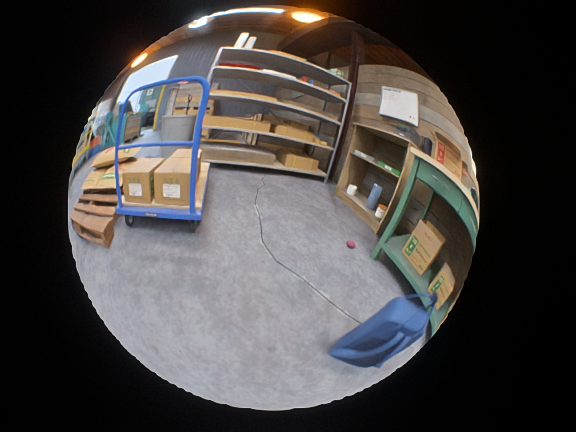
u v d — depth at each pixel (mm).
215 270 787
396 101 1307
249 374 332
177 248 833
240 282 763
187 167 856
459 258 501
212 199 1399
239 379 293
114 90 2082
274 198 1674
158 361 190
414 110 1064
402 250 957
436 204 1023
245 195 1597
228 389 210
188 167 858
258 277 817
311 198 1887
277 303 697
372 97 1728
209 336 463
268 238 1118
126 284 476
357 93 2009
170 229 945
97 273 355
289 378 328
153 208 790
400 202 907
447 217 847
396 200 1308
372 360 285
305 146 3560
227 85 5502
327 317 650
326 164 2988
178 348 343
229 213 1274
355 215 1762
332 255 1087
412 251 857
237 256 914
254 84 5781
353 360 353
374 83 1578
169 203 835
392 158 1628
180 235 930
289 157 2268
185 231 974
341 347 396
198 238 955
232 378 290
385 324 283
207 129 4071
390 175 1682
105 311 181
